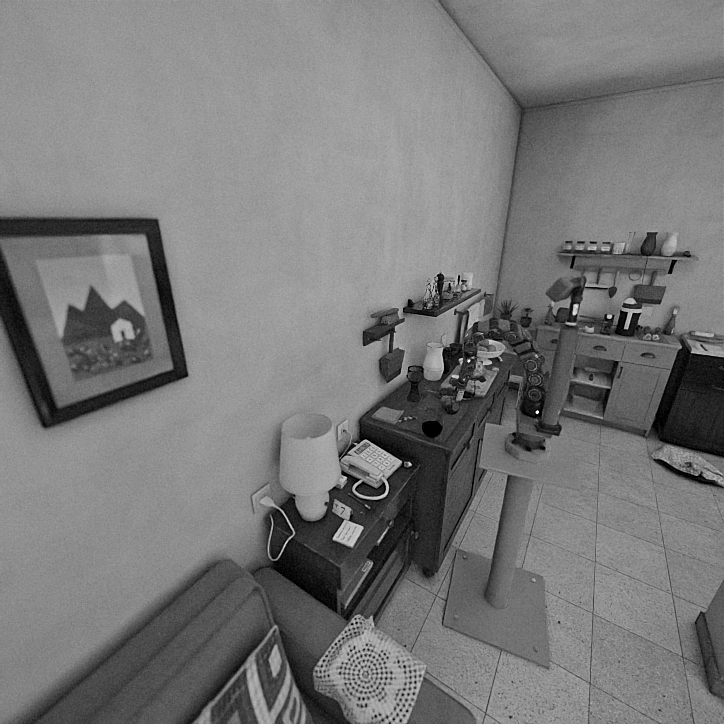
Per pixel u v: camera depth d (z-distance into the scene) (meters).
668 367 2.827
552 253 3.382
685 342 2.886
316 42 1.075
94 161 0.682
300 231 1.178
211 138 0.864
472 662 1.519
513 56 2.159
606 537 2.115
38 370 0.654
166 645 0.887
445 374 2.253
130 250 0.749
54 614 0.783
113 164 0.708
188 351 0.926
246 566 1.287
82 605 0.829
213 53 0.828
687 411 2.825
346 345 1.548
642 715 1.354
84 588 0.825
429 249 2.086
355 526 1.258
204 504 1.070
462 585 1.827
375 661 1.006
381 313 1.666
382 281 1.699
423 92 1.666
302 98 1.073
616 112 2.840
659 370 2.865
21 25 0.568
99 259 0.705
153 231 0.769
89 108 0.660
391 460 1.569
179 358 0.879
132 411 0.836
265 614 1.001
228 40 0.851
